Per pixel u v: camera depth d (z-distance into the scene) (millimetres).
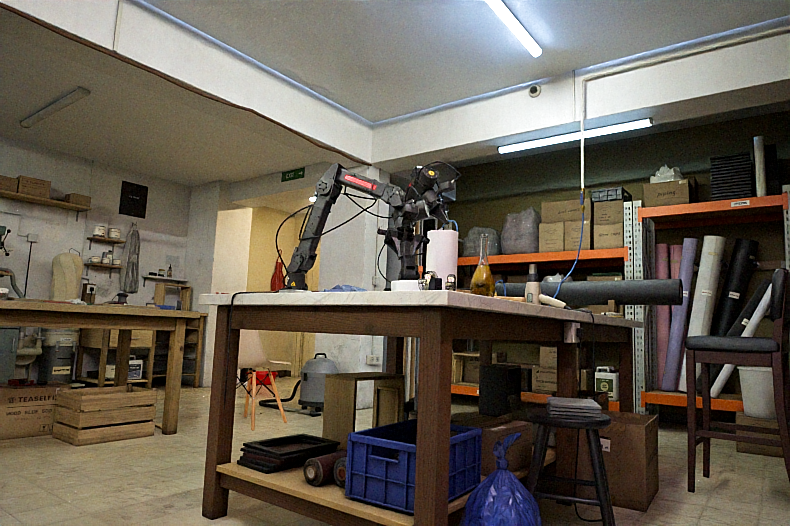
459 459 1686
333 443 2086
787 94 3252
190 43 3465
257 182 5973
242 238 6390
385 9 3219
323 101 4476
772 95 3275
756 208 4171
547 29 3361
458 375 5437
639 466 2223
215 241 6082
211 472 1955
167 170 5861
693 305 4306
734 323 4008
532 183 5675
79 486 2241
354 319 1638
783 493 2526
